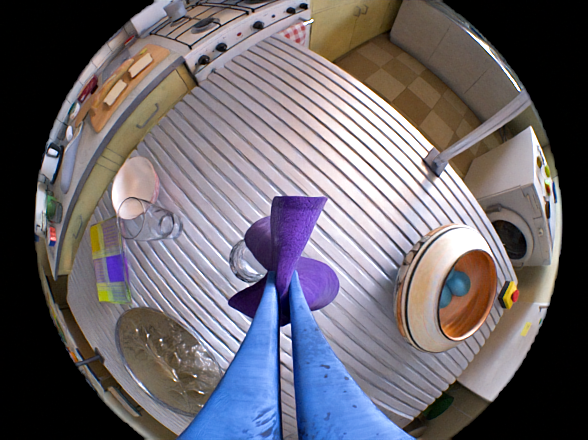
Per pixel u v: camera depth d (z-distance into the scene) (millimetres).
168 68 490
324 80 552
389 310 499
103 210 514
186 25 552
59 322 495
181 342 484
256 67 556
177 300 496
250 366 53
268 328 67
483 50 632
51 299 509
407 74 1446
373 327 495
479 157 1272
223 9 516
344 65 1439
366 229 516
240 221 515
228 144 544
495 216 877
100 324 478
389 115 553
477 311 407
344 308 499
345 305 500
